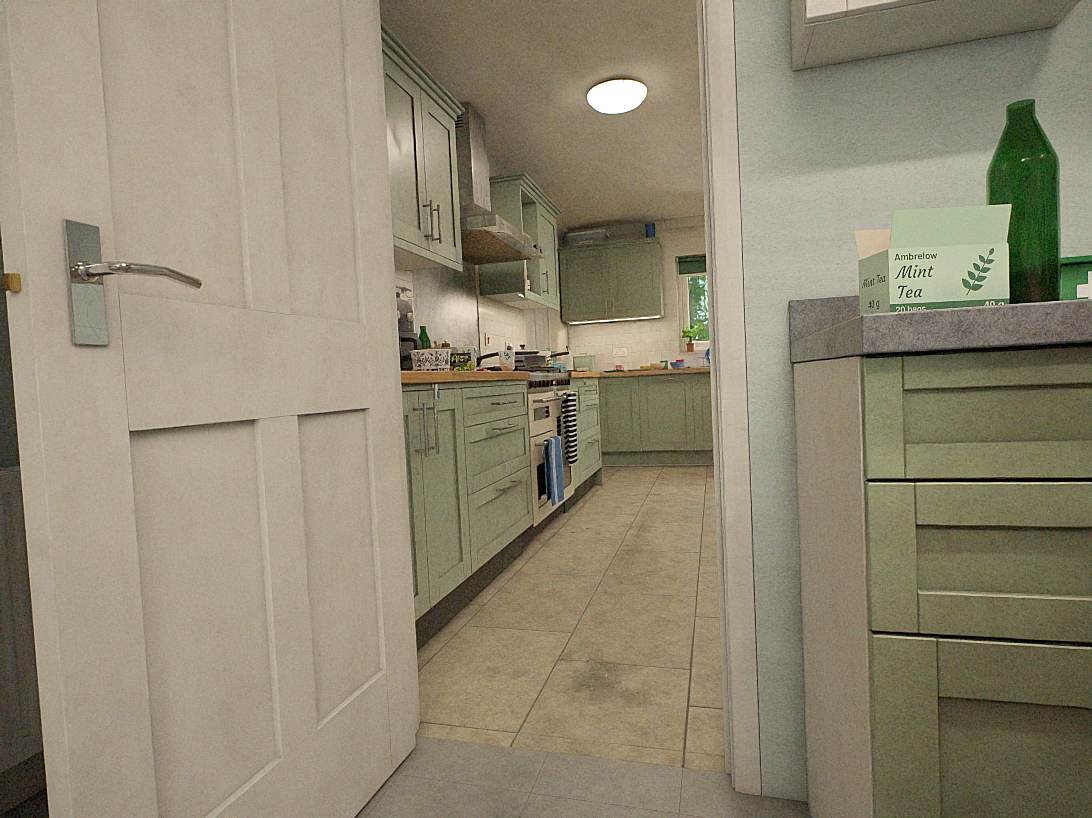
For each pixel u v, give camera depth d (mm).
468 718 1575
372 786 1278
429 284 3359
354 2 1314
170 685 855
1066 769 603
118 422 783
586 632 2073
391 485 1387
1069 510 585
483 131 3578
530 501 3012
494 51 2872
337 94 1268
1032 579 603
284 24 1123
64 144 731
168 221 878
